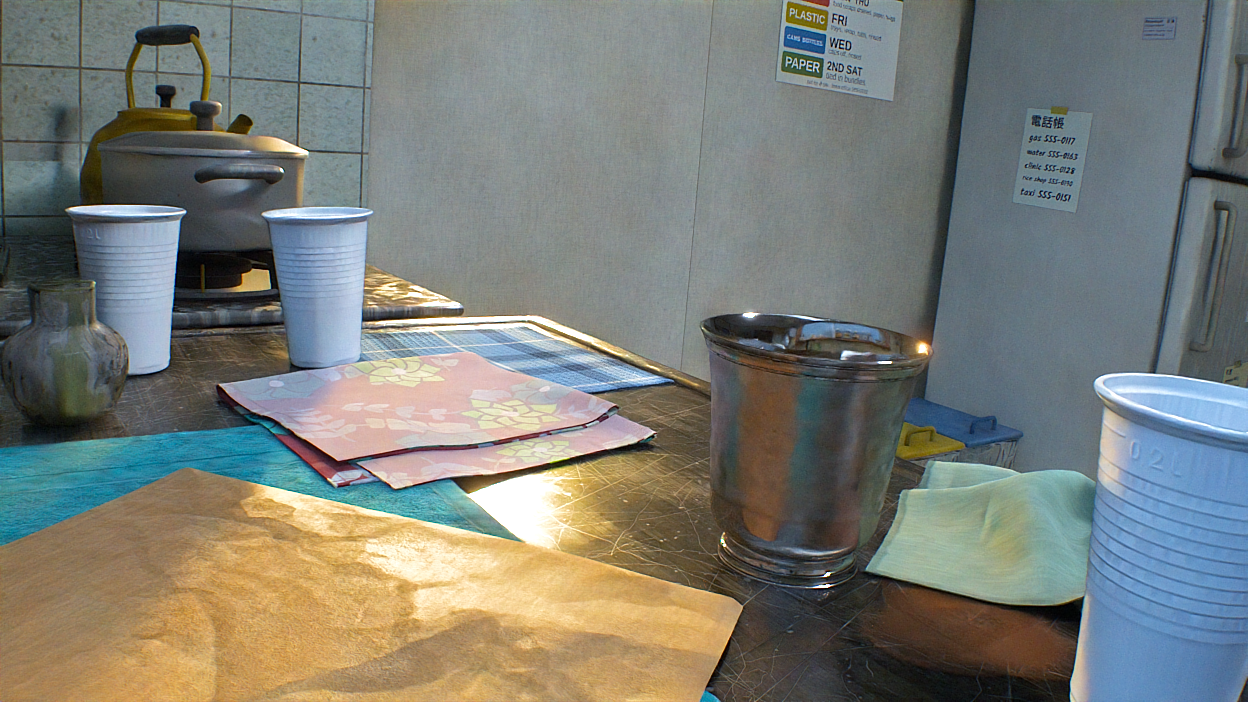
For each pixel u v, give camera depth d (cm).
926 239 218.3
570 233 163.4
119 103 118.4
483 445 45.4
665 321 179.7
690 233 178.2
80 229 50.7
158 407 48.0
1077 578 33.9
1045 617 32.0
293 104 131.5
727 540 35.3
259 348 63.0
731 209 182.5
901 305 218.4
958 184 210.0
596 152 162.5
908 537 38.3
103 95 117.0
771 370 30.7
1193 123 164.1
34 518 32.2
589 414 51.1
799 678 27.2
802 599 32.4
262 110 129.2
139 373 53.7
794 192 190.9
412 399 51.1
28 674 22.6
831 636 29.9
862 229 204.9
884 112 200.6
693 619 29.6
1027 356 197.7
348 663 25.1
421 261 149.1
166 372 55.0
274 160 77.1
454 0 141.8
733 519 33.4
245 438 43.2
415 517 35.9
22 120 112.1
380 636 26.7
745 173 182.4
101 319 52.1
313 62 131.6
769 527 32.4
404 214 145.6
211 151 72.7
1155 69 168.2
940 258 222.9
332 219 55.0
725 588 32.9
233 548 31.4
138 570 29.1
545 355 67.2
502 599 29.7
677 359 183.6
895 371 30.5
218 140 74.4
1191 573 22.1
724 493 33.6
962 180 209.0
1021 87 193.9
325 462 40.6
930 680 27.5
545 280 162.8
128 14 116.3
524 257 159.4
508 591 30.2
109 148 72.9
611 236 168.3
